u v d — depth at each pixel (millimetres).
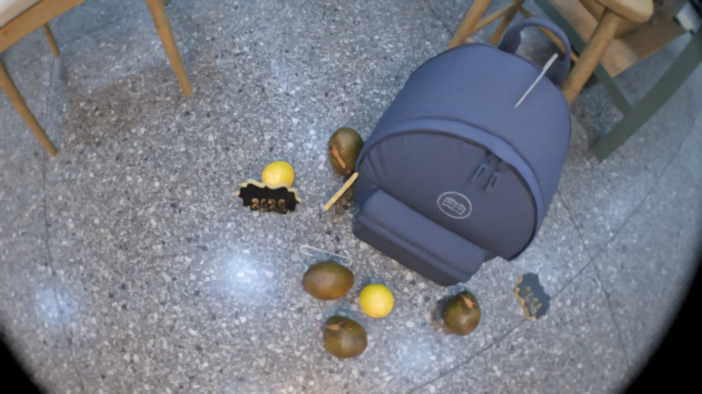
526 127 404
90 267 587
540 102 404
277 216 691
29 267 550
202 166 732
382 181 545
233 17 966
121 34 922
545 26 354
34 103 778
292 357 552
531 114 404
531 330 580
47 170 683
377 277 642
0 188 631
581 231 698
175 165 728
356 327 527
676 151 855
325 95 845
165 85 833
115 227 641
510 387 514
